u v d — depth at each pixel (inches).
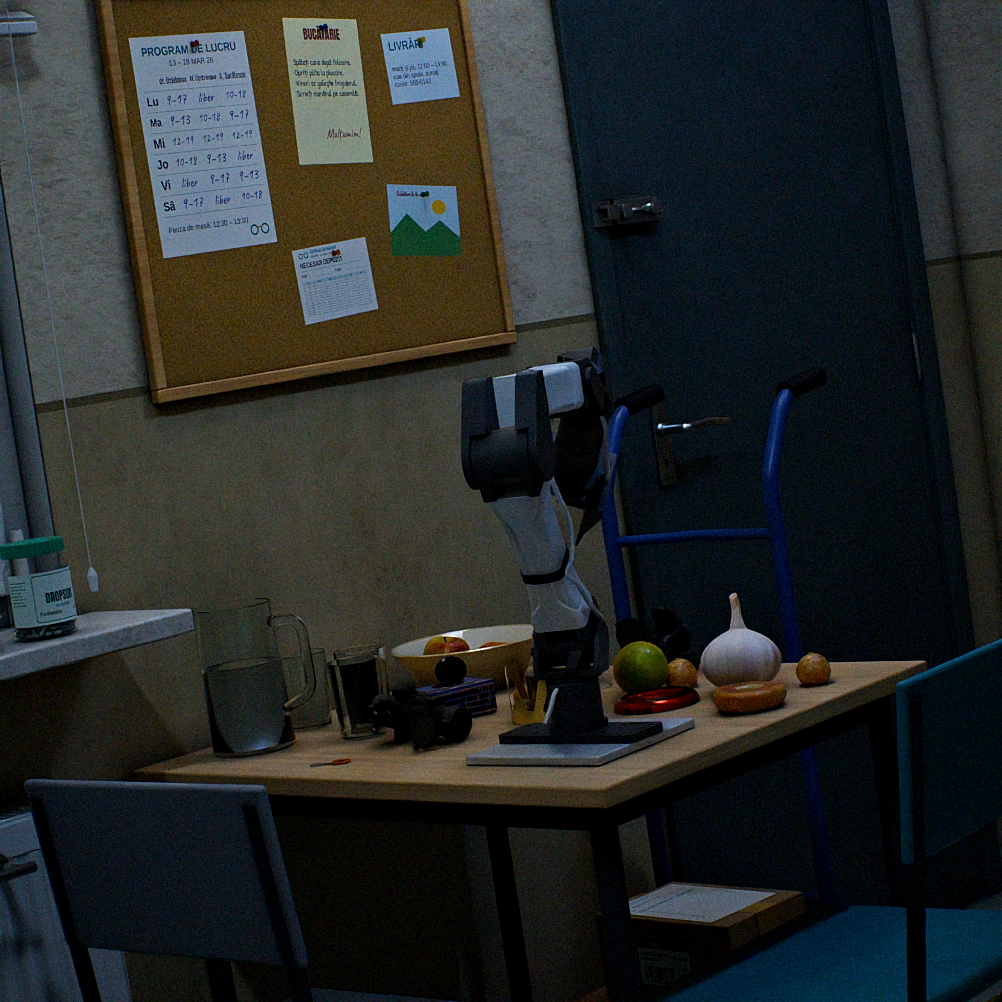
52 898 115.92
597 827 106.77
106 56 126.85
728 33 167.97
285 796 120.37
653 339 159.83
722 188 166.33
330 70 138.89
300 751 124.10
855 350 176.98
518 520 109.78
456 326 145.44
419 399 143.45
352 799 117.21
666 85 162.48
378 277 140.86
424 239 143.81
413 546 142.38
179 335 129.61
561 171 154.03
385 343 140.98
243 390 133.38
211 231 131.63
